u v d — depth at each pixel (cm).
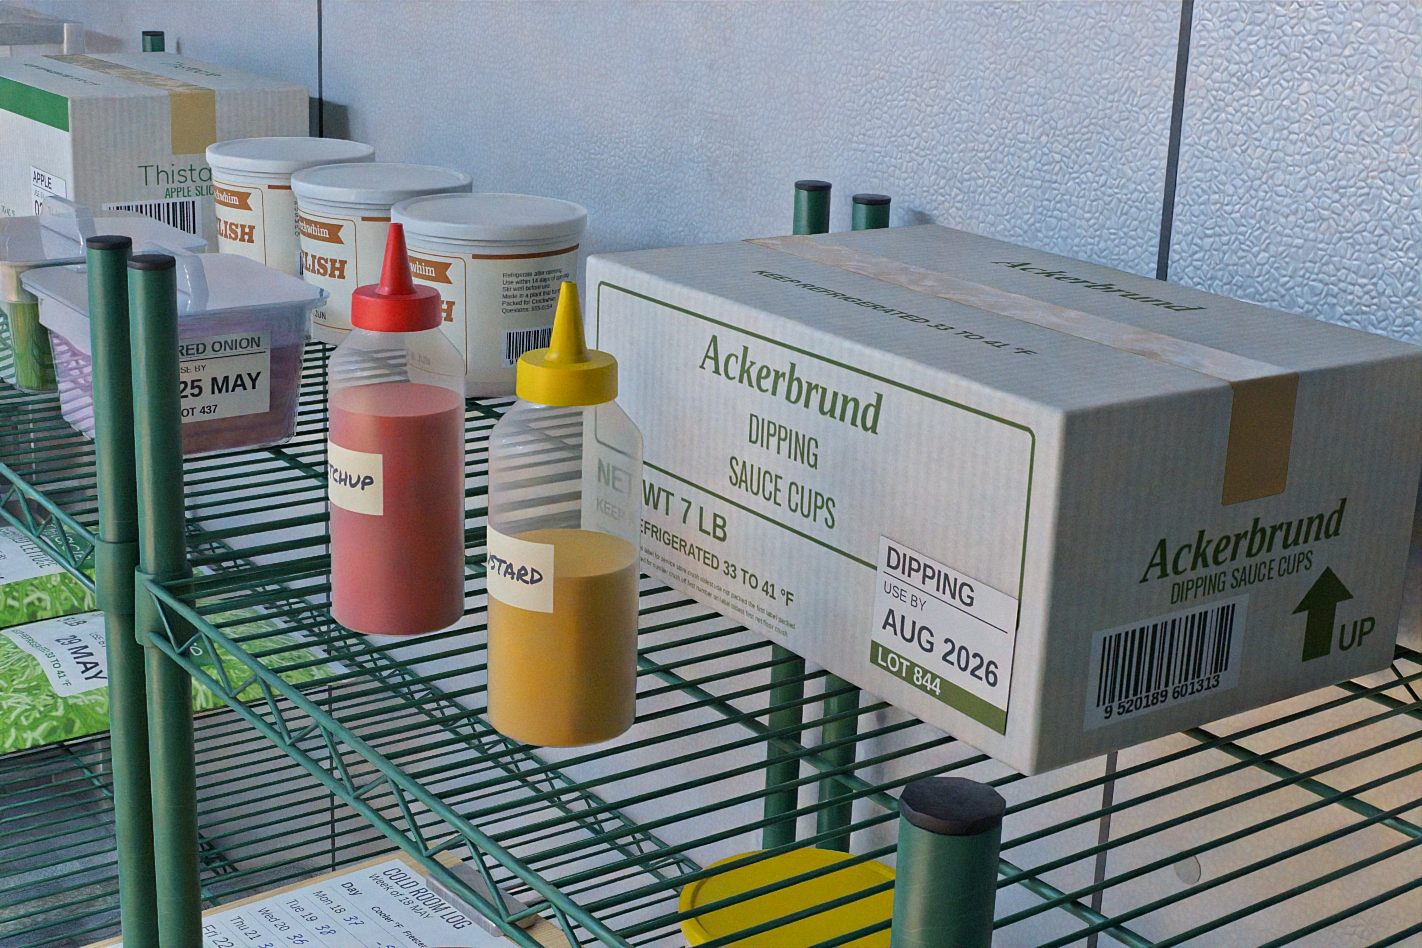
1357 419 99.1
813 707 156.9
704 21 155.5
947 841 48.9
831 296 107.8
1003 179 132.4
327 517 124.7
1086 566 90.4
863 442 98.3
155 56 220.5
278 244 175.5
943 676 95.7
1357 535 101.5
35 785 324.6
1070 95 126.7
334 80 206.2
